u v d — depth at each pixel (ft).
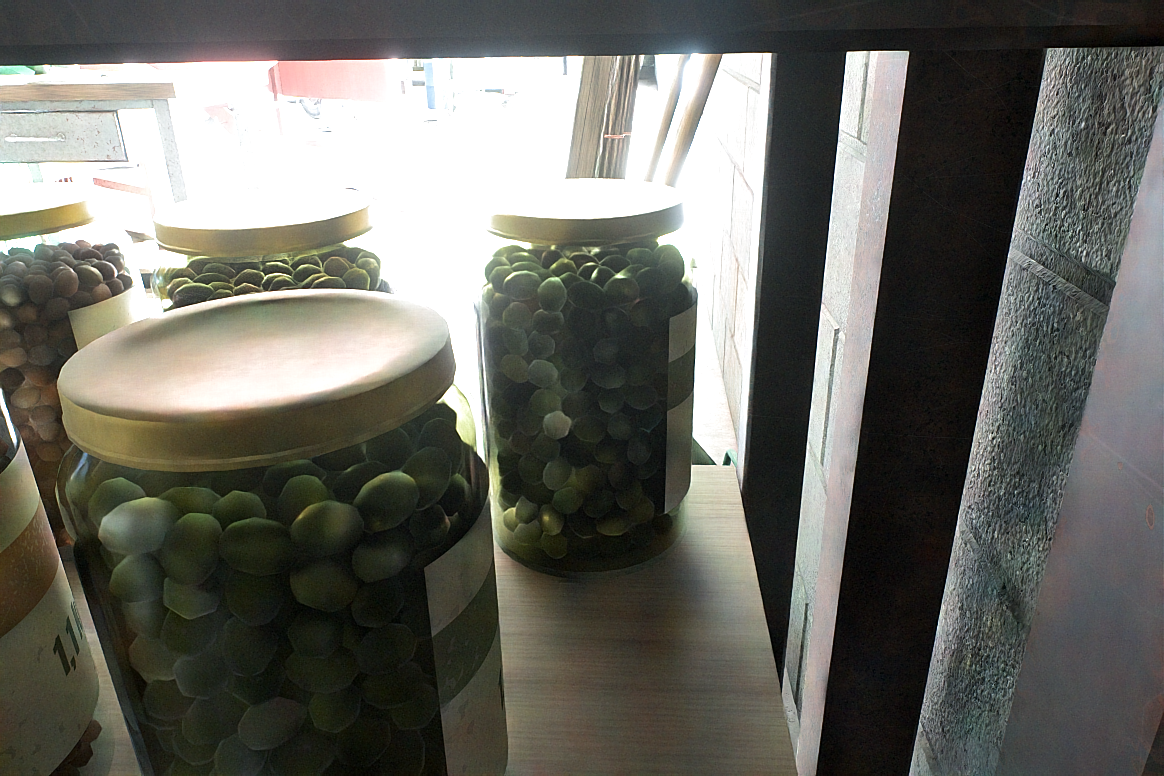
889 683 1.962
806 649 3.717
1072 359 1.456
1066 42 0.256
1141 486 0.376
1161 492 0.361
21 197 1.552
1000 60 1.411
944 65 1.420
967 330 1.605
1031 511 1.600
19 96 7.504
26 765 0.990
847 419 1.825
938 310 1.593
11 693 0.961
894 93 1.508
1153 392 0.367
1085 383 1.413
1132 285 0.384
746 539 1.657
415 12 0.260
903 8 0.250
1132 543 0.382
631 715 1.243
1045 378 1.553
